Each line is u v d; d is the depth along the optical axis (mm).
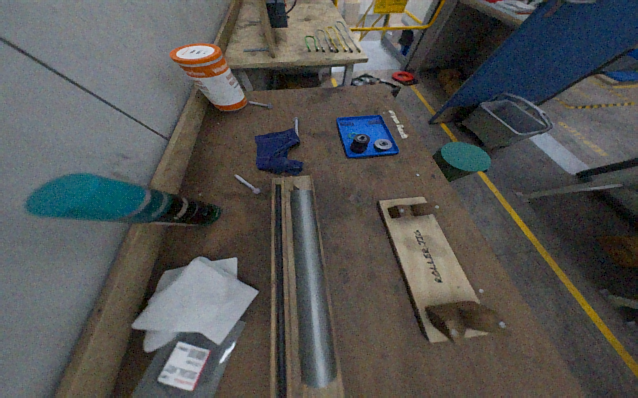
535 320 285
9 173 198
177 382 236
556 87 1402
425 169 451
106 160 293
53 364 208
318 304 252
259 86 1477
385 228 366
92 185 171
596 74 2281
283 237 338
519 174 1405
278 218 356
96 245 264
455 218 379
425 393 241
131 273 285
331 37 916
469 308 260
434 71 2305
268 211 385
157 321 252
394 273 321
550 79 1307
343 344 267
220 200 398
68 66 263
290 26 999
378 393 241
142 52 394
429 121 1722
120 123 325
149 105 392
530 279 1002
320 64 795
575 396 240
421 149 489
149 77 403
